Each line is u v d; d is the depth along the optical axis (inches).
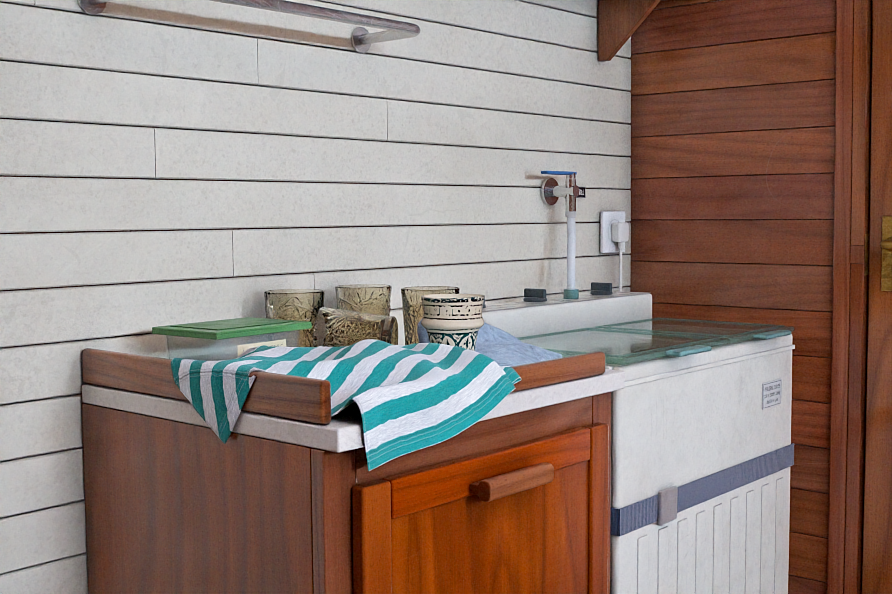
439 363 51.33
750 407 76.37
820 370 84.89
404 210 74.13
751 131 87.47
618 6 88.68
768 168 86.72
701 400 71.08
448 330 53.65
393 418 46.07
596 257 91.51
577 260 89.45
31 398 54.68
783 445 80.65
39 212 54.60
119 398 54.24
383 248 72.79
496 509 52.34
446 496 49.31
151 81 59.10
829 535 84.70
